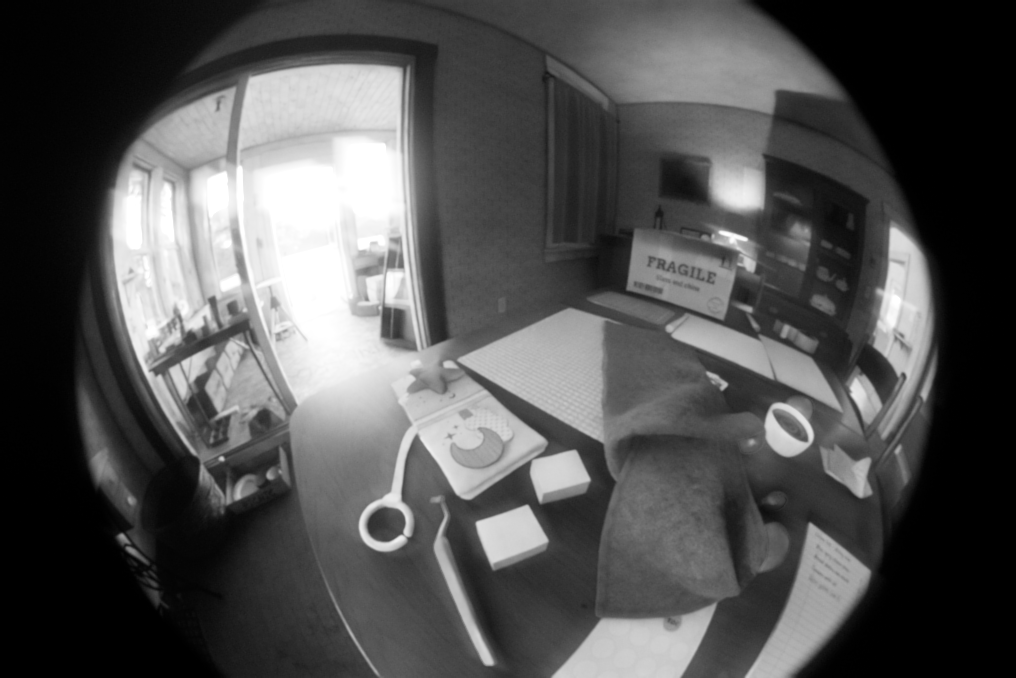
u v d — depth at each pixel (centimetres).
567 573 16.4
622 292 90.8
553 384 40.5
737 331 61.9
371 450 28.1
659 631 9.9
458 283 152.9
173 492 40.9
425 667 8.6
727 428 23.0
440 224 128.7
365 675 27.0
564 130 143.9
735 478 19.0
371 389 39.0
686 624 9.5
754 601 8.1
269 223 199.4
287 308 257.4
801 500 14.6
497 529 18.3
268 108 88.0
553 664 9.3
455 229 136.3
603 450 28.5
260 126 107.6
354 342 223.5
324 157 209.4
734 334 59.6
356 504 21.4
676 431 22.9
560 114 135.1
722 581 9.4
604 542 18.1
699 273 68.8
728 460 21.3
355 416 33.2
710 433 22.5
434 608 13.5
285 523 70.4
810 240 87.5
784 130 68.1
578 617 12.7
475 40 76.7
